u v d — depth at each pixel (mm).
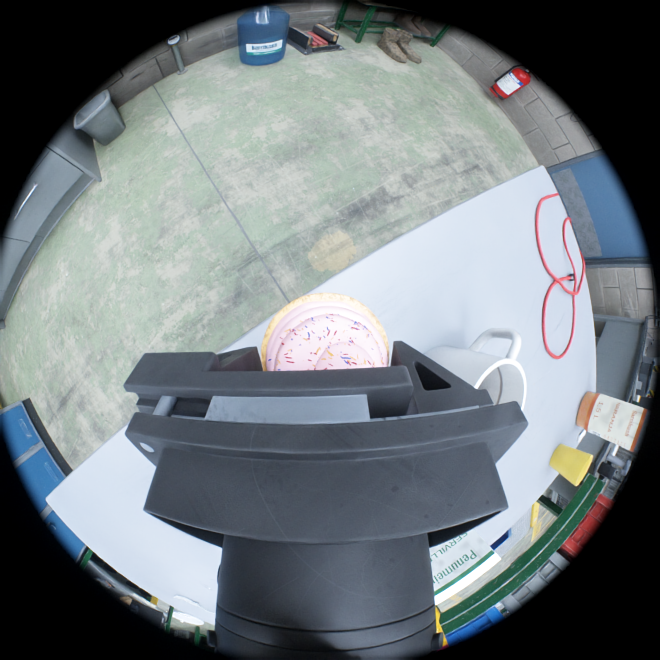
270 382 63
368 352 104
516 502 337
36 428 671
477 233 244
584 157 655
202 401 69
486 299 255
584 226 1088
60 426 786
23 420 575
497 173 1049
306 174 897
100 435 849
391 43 739
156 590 229
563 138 719
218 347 921
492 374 209
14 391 664
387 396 62
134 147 722
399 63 864
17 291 631
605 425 251
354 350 97
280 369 102
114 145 687
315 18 606
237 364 93
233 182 853
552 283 275
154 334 869
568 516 435
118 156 709
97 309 801
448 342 251
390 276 232
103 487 200
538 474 340
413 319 240
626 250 736
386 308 235
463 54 779
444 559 217
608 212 761
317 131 875
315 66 806
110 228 768
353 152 914
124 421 873
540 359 288
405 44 748
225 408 59
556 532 423
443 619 394
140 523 214
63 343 768
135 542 214
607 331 954
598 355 928
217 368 75
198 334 902
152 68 511
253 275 914
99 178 684
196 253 865
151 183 781
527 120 892
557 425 328
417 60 841
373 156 930
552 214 271
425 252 235
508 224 252
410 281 236
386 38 704
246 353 104
